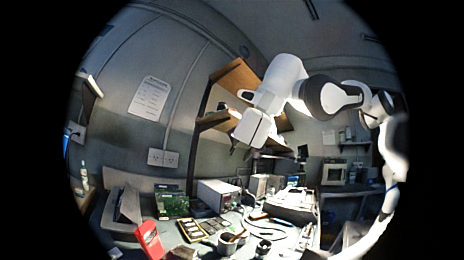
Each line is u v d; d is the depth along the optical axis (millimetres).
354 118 729
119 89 224
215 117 408
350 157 723
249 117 273
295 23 647
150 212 222
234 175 862
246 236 209
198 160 612
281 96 220
